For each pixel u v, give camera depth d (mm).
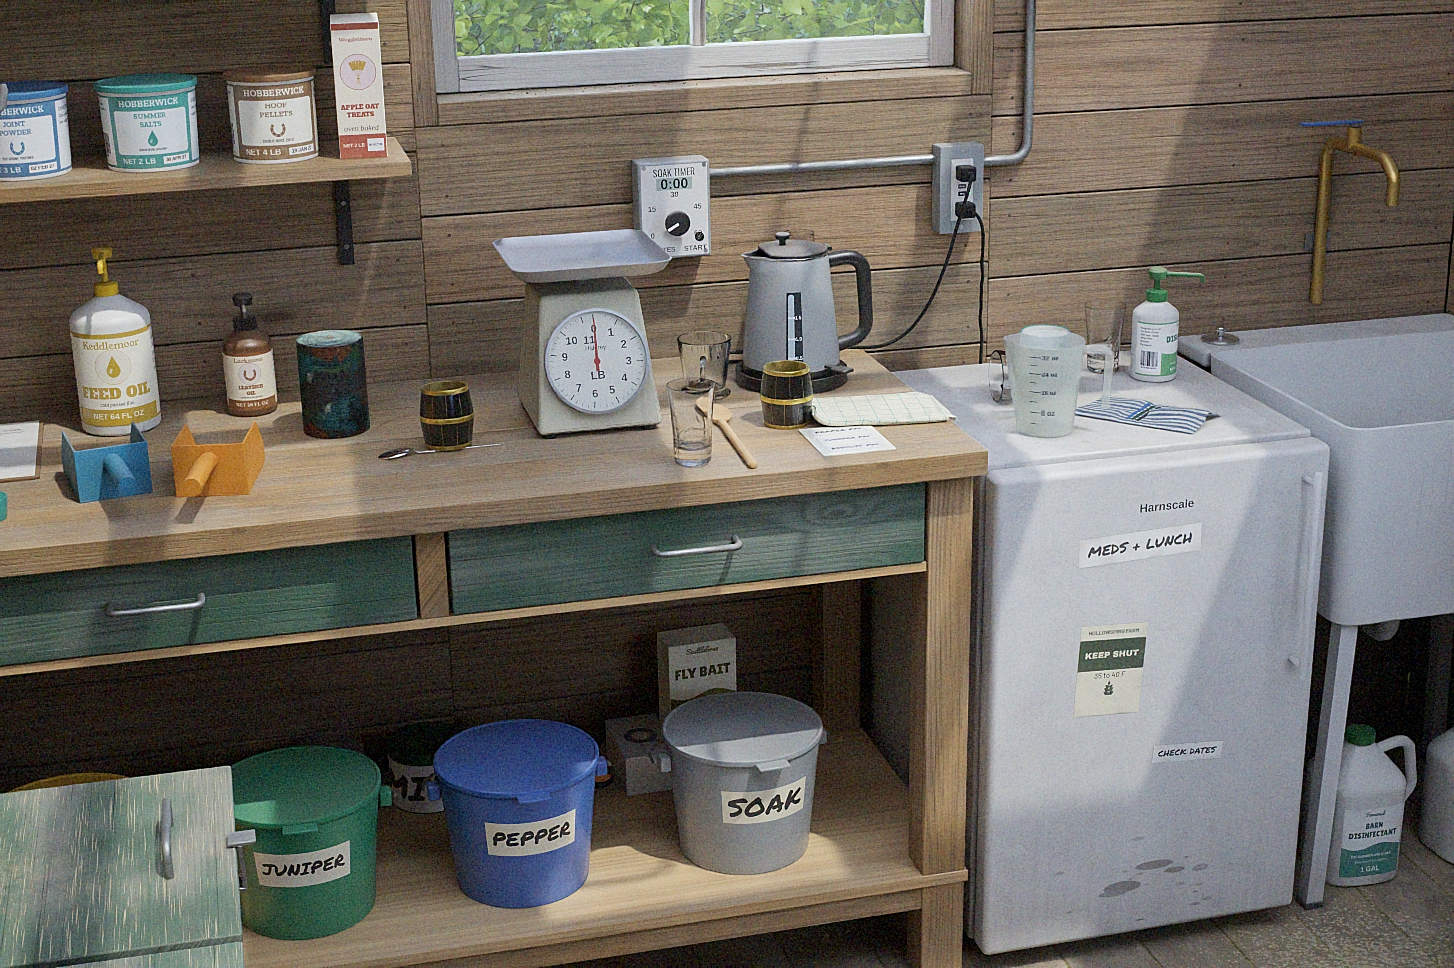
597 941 3070
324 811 2975
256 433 2894
